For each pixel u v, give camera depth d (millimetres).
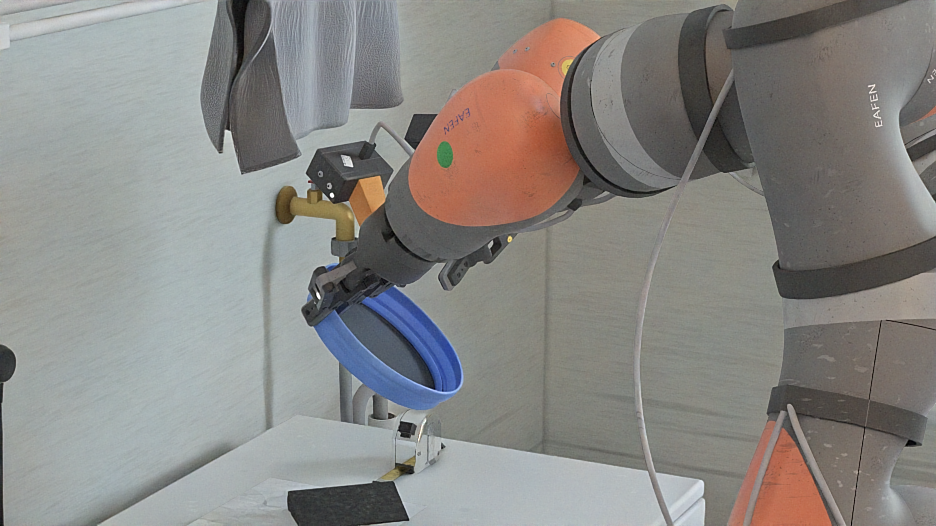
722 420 3651
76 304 2474
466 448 2692
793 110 1546
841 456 1535
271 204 2851
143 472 2642
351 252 2040
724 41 1705
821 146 1544
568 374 3758
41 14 2352
